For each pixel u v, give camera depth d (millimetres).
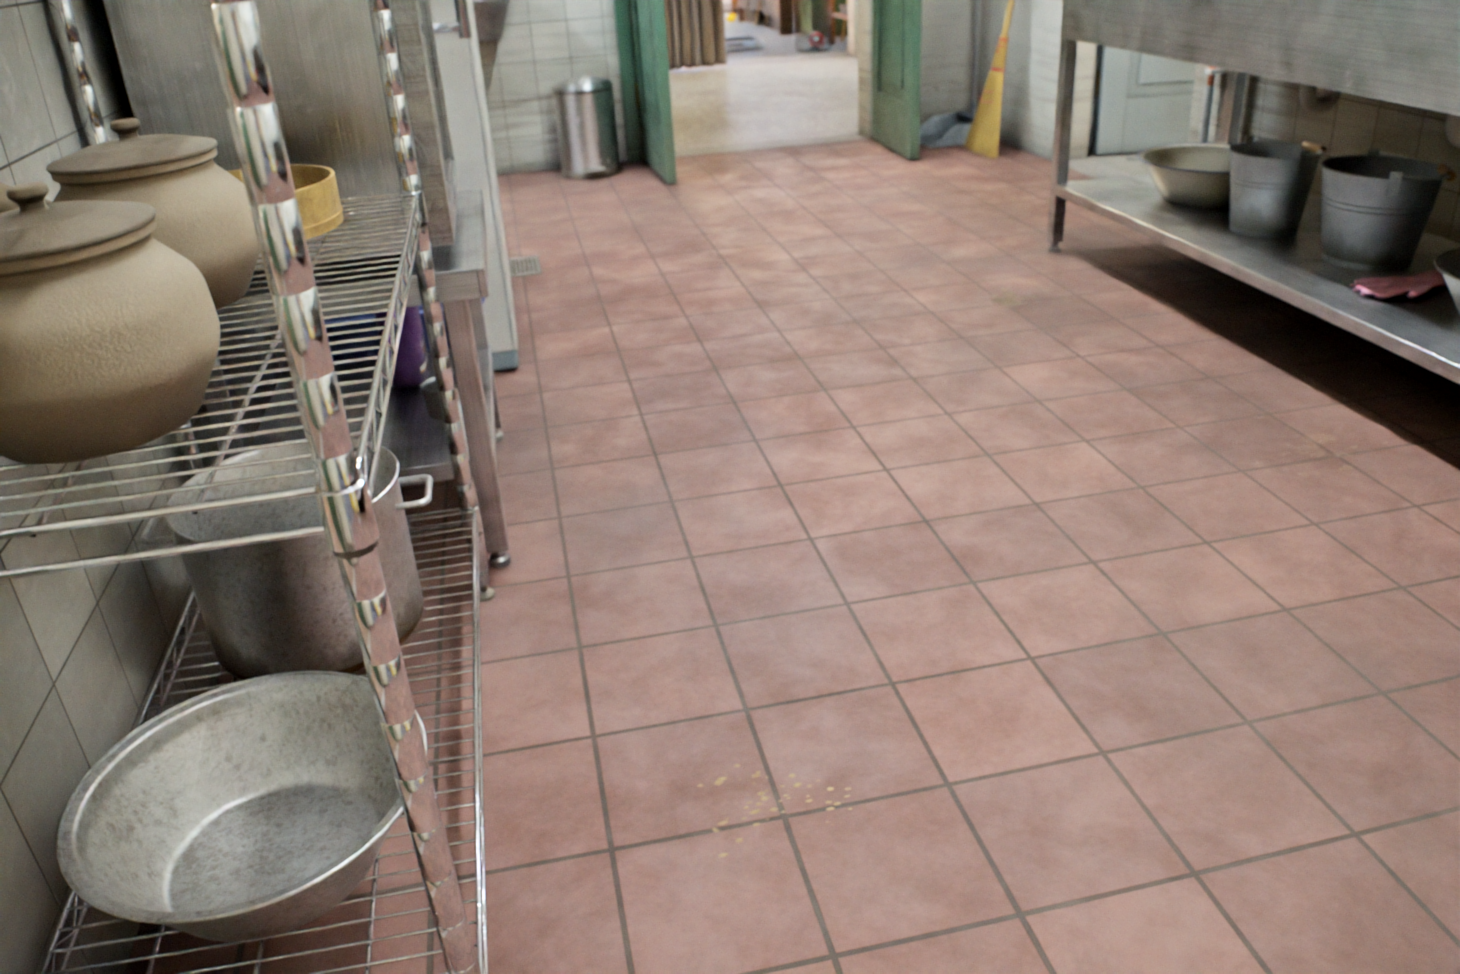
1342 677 1408
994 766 1306
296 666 1240
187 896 977
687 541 1823
